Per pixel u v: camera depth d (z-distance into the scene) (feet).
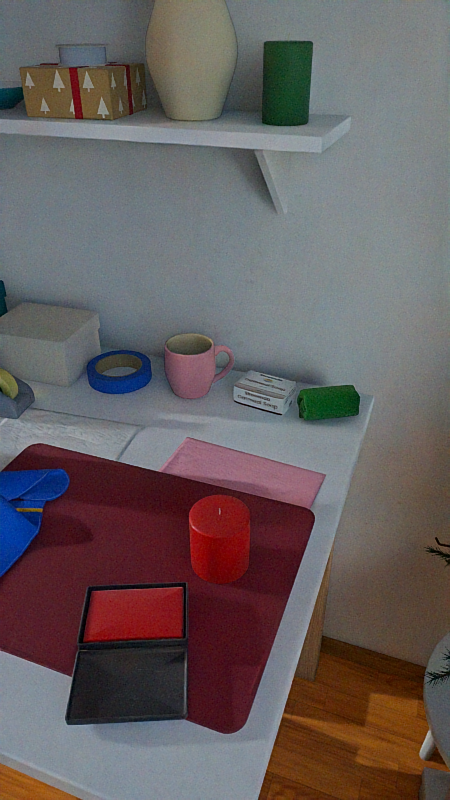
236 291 3.335
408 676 4.447
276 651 1.966
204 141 2.372
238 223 3.124
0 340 3.320
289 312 3.287
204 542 2.079
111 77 2.511
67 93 2.572
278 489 2.638
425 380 3.212
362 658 4.526
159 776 1.644
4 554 2.297
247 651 1.950
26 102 2.645
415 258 2.899
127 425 3.057
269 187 2.734
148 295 3.556
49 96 2.601
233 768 1.660
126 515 2.485
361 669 4.547
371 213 2.862
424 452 3.448
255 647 1.962
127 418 3.112
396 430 3.437
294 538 2.371
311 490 2.632
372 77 2.568
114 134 2.489
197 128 2.385
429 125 2.586
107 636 1.946
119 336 3.796
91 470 2.733
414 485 3.592
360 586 4.199
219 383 3.405
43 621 2.050
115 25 2.828
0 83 3.067
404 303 3.034
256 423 3.069
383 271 2.987
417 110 2.573
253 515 2.482
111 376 3.314
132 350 3.818
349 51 2.548
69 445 2.916
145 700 1.800
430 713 2.866
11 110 2.873
